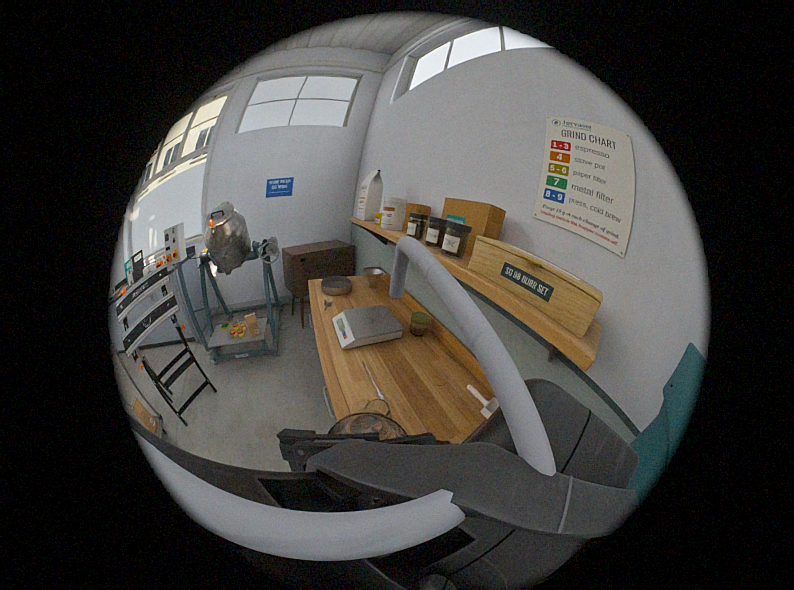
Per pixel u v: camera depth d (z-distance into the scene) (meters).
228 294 1.613
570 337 0.214
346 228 2.072
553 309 0.254
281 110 0.837
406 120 0.835
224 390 0.931
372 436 0.123
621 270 0.238
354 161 1.636
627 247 0.208
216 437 0.592
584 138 0.177
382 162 1.208
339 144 1.427
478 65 0.249
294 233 1.775
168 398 0.406
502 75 0.223
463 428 0.507
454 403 0.590
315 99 0.944
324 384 1.334
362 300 1.081
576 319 0.219
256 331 1.227
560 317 0.244
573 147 0.226
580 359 0.192
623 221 0.195
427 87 0.570
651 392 0.135
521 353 0.544
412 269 1.054
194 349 1.055
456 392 0.633
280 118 0.914
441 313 0.888
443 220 0.482
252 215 1.380
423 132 0.740
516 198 0.464
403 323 0.955
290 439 0.109
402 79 0.779
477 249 0.372
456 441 0.466
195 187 0.734
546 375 0.462
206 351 1.125
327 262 1.735
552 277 0.248
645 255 0.161
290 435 0.108
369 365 0.680
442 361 0.765
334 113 1.202
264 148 1.011
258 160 1.061
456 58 0.353
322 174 1.560
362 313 0.869
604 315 0.298
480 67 0.254
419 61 0.590
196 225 1.009
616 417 0.227
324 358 0.660
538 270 0.268
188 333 1.010
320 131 1.221
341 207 1.896
